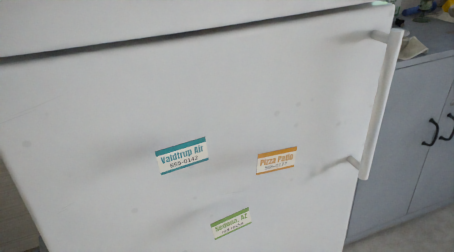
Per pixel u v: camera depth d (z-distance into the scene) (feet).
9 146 1.620
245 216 2.275
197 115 1.931
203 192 2.251
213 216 2.404
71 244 2.042
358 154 2.691
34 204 1.818
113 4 1.488
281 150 2.096
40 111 1.593
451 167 5.201
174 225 2.297
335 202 2.900
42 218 1.879
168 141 1.943
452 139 4.819
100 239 2.109
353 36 2.086
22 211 4.470
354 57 2.173
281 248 2.930
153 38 1.716
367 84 2.339
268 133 2.214
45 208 1.855
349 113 2.416
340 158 2.631
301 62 2.031
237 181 2.324
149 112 1.806
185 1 1.597
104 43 1.670
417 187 5.121
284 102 2.135
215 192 2.294
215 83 1.873
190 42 1.709
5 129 1.575
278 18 1.946
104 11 1.488
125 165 1.913
